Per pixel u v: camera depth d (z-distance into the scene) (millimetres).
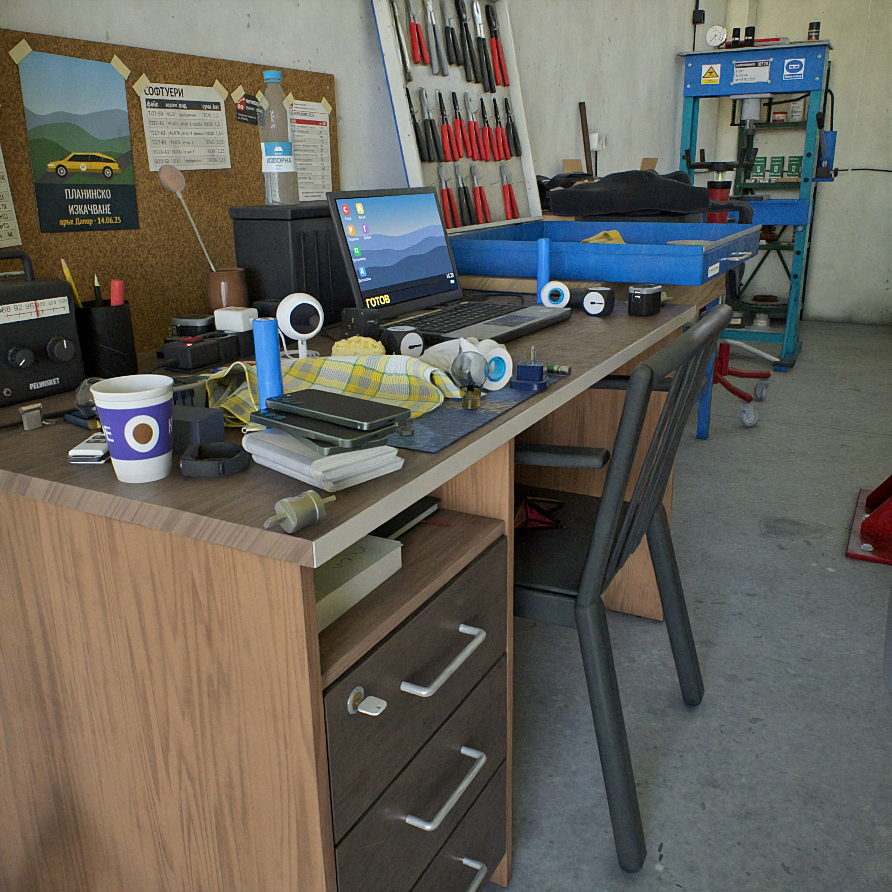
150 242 1550
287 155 1526
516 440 2061
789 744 1588
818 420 3559
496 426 981
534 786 1492
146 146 1513
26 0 1296
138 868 965
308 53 1882
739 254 2189
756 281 5880
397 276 1578
